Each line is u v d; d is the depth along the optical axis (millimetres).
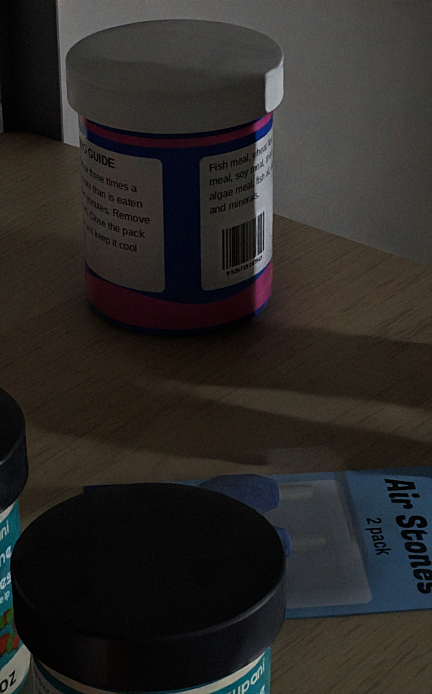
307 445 746
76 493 718
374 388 785
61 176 976
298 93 1237
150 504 539
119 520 532
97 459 739
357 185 1325
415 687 615
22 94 1024
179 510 537
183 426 760
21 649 607
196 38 819
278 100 799
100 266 823
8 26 1007
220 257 808
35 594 502
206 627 489
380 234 1368
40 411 771
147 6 1097
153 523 531
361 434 753
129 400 778
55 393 783
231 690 509
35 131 1028
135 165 786
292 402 775
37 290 864
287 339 822
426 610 651
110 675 492
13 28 1008
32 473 730
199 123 771
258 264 826
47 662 503
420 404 773
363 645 635
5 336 826
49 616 494
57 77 1000
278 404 774
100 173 799
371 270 879
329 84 1261
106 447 746
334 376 794
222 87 767
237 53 802
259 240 821
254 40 816
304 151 1263
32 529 529
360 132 1307
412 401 775
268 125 804
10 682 604
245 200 804
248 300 828
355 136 1304
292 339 822
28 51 1007
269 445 747
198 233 799
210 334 826
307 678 620
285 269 881
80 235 914
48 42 995
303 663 627
